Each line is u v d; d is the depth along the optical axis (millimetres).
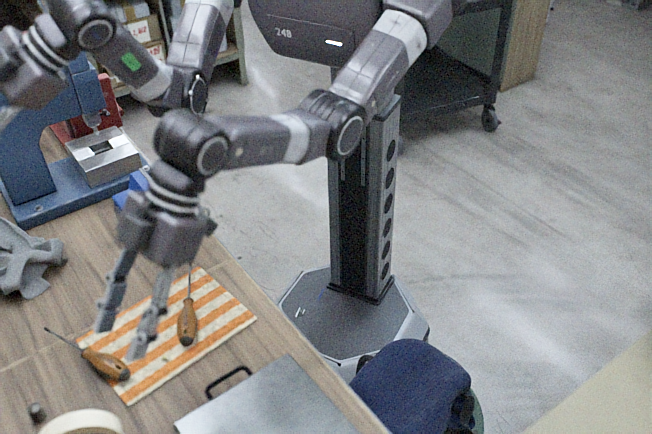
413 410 1225
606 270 2339
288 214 2635
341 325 1833
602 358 2035
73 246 1234
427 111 2887
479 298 2247
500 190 2726
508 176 2802
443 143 3018
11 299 1128
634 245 2439
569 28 3990
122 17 2945
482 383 1973
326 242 2495
